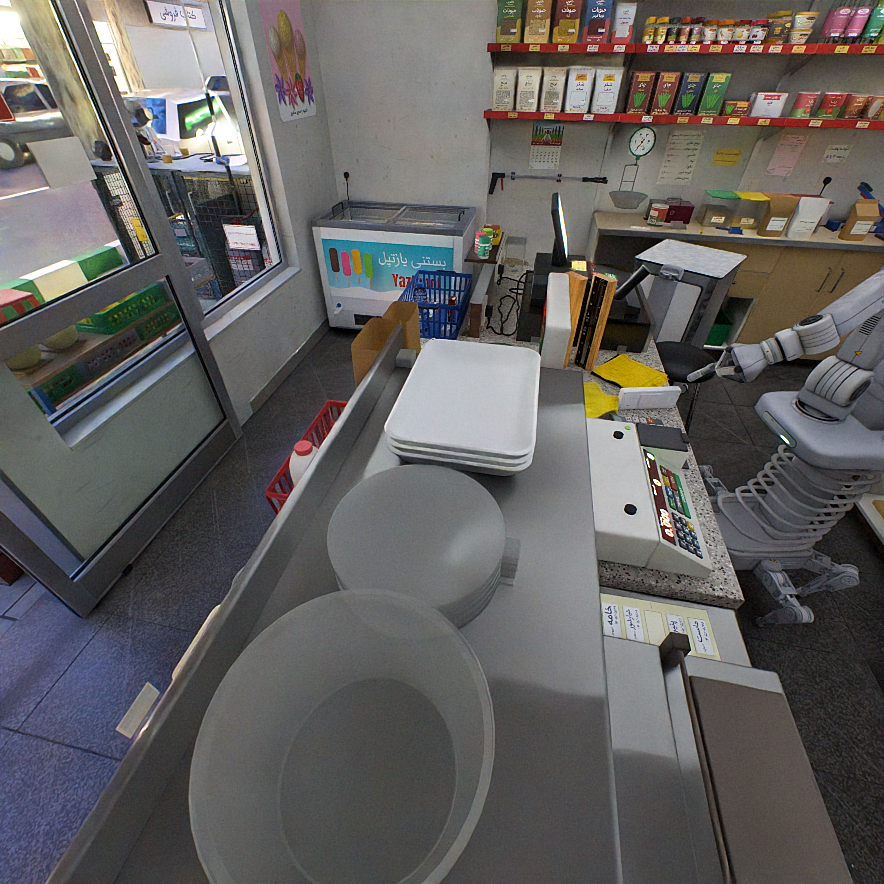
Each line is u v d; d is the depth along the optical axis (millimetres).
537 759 226
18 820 1221
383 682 253
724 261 2226
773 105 2361
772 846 472
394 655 265
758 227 2771
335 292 3186
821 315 965
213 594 1746
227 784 217
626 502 818
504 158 2979
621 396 1178
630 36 2309
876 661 1571
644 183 2929
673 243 2449
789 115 2418
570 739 233
